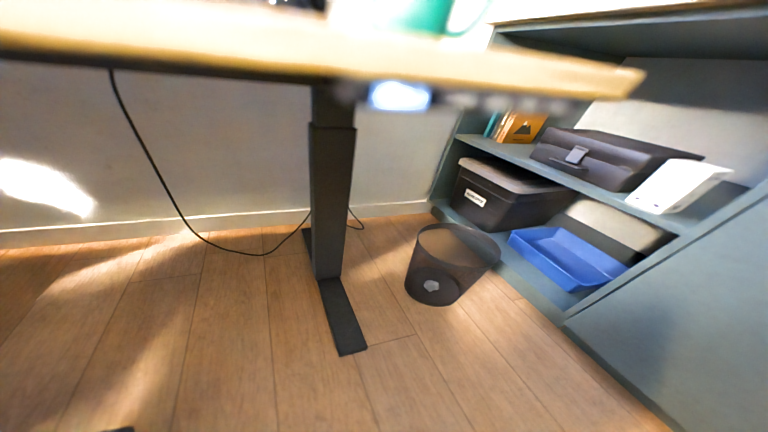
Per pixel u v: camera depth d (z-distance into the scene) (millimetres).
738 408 425
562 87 198
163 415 498
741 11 376
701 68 790
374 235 1088
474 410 560
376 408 544
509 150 829
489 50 161
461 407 562
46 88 584
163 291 741
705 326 444
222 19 116
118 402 508
